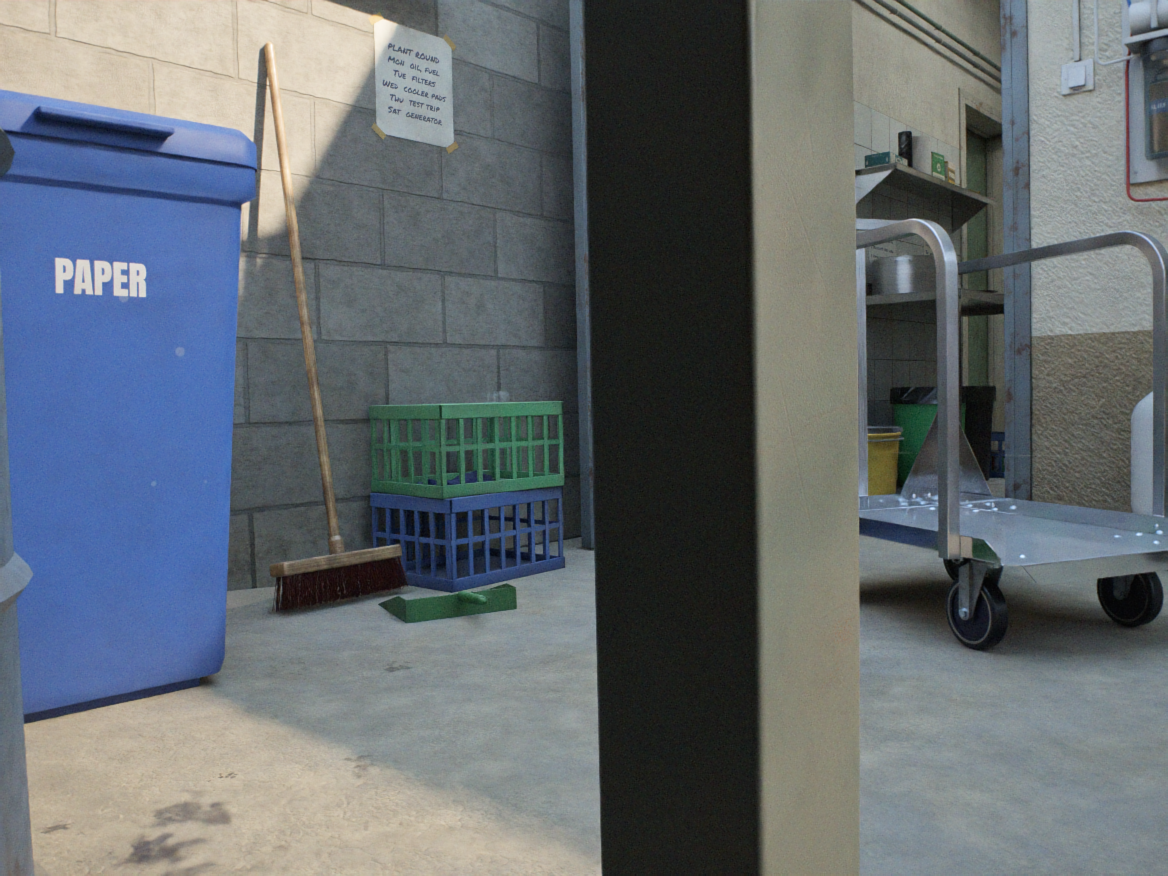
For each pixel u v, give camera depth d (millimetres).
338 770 1172
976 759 1157
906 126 4865
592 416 195
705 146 172
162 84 2078
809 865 185
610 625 194
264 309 2269
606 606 194
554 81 2978
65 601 1361
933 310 5140
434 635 1843
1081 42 2671
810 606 183
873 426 4327
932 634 1759
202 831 1007
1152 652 1595
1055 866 889
